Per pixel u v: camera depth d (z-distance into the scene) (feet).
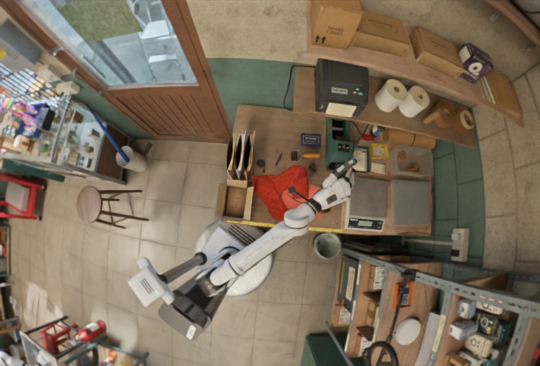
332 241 5.762
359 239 6.146
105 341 5.350
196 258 3.899
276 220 3.676
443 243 3.255
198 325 2.402
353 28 1.348
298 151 3.898
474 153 2.697
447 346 1.515
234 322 5.683
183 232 6.176
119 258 5.979
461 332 1.360
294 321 5.695
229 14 2.009
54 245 5.963
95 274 5.840
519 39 1.059
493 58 1.560
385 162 3.871
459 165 3.081
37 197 6.303
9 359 1.528
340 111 2.496
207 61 2.876
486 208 2.350
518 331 0.688
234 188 3.755
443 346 1.520
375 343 2.453
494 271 1.848
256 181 3.736
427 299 3.001
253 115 4.025
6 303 5.158
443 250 3.247
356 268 4.605
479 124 2.547
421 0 1.348
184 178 6.472
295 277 5.952
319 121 4.010
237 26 2.193
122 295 5.745
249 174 3.778
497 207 2.119
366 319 3.898
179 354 5.414
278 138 3.941
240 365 5.387
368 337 3.417
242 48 2.580
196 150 6.637
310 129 3.978
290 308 5.776
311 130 3.974
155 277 1.970
